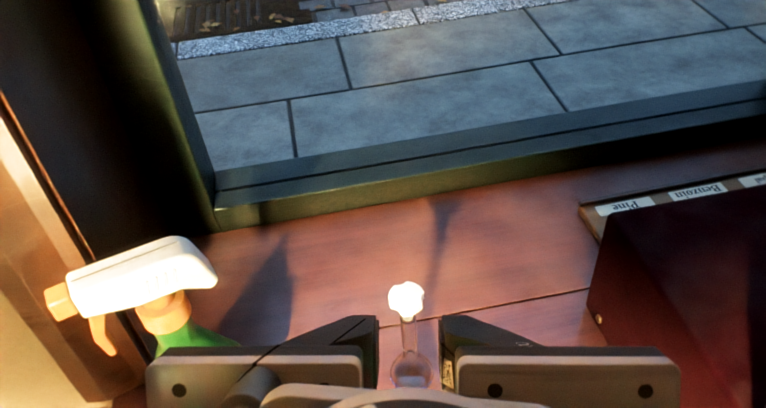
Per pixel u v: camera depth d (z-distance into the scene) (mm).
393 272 659
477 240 686
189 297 653
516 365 119
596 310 582
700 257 480
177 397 122
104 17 536
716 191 702
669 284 462
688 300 450
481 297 627
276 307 635
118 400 567
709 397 417
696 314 441
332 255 684
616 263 522
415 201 741
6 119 384
